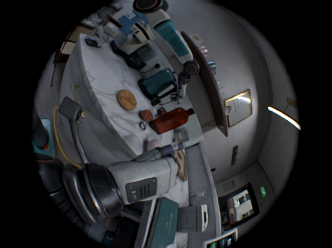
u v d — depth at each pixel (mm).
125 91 235
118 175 57
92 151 306
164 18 65
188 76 279
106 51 192
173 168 100
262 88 351
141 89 420
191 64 219
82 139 279
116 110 204
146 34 221
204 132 760
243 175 1009
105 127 202
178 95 387
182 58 209
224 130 531
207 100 611
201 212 155
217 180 1291
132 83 359
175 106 668
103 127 203
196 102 636
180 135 656
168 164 99
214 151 867
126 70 341
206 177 457
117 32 181
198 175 512
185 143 838
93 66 129
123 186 53
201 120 705
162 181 85
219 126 625
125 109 245
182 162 562
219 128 644
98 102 149
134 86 368
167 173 92
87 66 105
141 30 182
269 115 444
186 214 174
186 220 146
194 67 226
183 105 655
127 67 364
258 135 653
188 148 855
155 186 76
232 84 487
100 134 221
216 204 228
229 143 787
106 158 297
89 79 120
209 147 844
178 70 529
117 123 192
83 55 75
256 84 374
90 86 128
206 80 454
